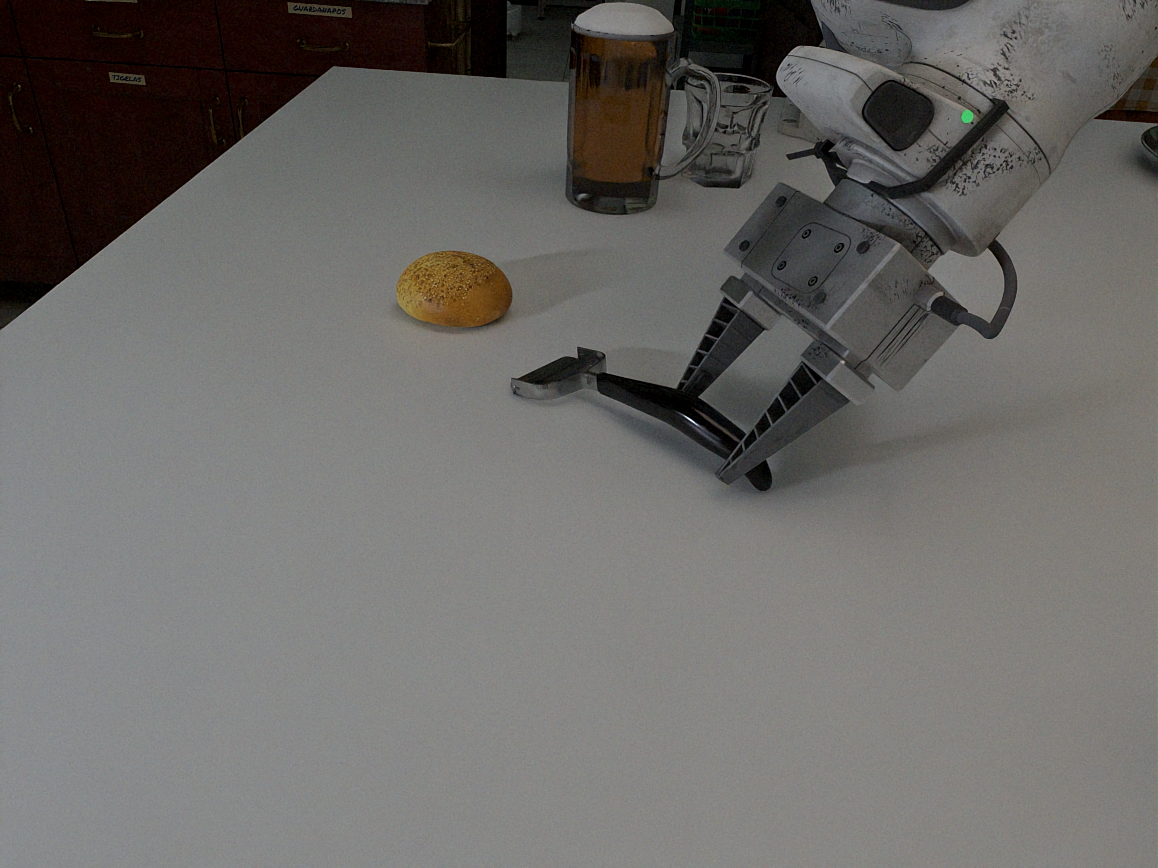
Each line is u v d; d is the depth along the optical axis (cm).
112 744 32.2
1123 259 76.4
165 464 45.9
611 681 35.8
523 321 61.0
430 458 47.5
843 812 31.5
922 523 45.2
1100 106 41.3
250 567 40.0
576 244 72.7
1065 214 85.1
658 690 35.5
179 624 37.0
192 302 60.7
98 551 40.3
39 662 35.0
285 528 42.3
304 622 37.5
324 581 39.5
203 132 214.7
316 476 45.7
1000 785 32.8
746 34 355.1
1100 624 39.9
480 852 29.6
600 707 34.7
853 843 30.6
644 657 36.9
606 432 50.4
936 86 40.6
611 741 33.4
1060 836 31.2
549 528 43.3
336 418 50.1
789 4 288.9
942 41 41.4
